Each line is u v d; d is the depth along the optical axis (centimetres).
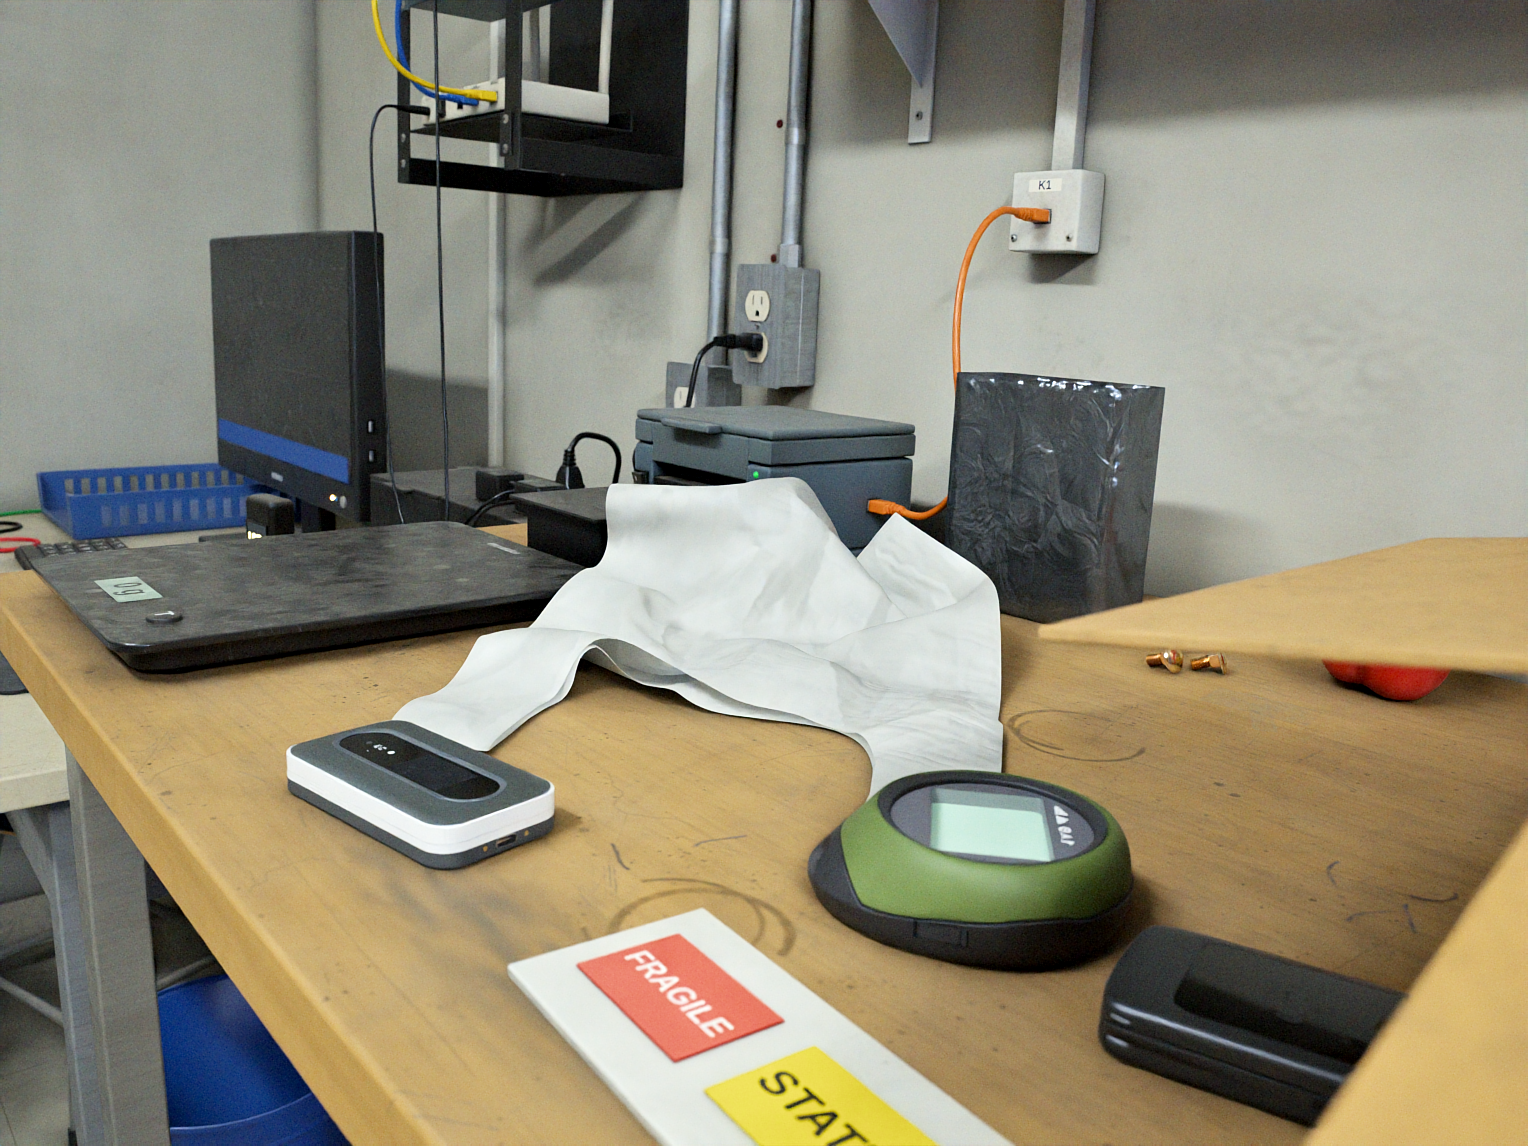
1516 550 36.0
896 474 95.6
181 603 66.5
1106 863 38.0
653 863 43.7
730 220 124.0
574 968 35.8
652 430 97.3
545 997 34.2
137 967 85.5
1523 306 69.9
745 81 120.1
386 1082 30.8
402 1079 30.8
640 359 138.5
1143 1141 29.7
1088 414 75.6
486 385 167.0
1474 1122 12.0
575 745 54.9
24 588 77.3
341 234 137.9
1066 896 36.9
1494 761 57.7
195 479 202.6
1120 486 75.4
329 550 81.7
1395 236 75.1
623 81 135.2
